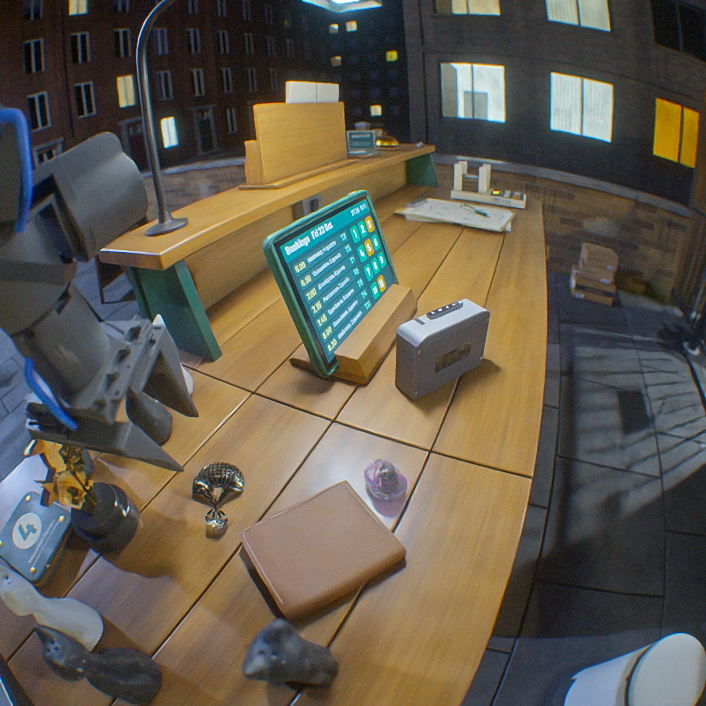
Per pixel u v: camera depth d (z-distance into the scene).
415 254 0.789
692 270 1.899
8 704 0.099
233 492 0.325
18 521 0.258
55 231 0.167
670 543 0.875
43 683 0.130
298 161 0.720
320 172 0.755
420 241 0.857
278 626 0.138
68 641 0.118
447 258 0.765
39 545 0.241
